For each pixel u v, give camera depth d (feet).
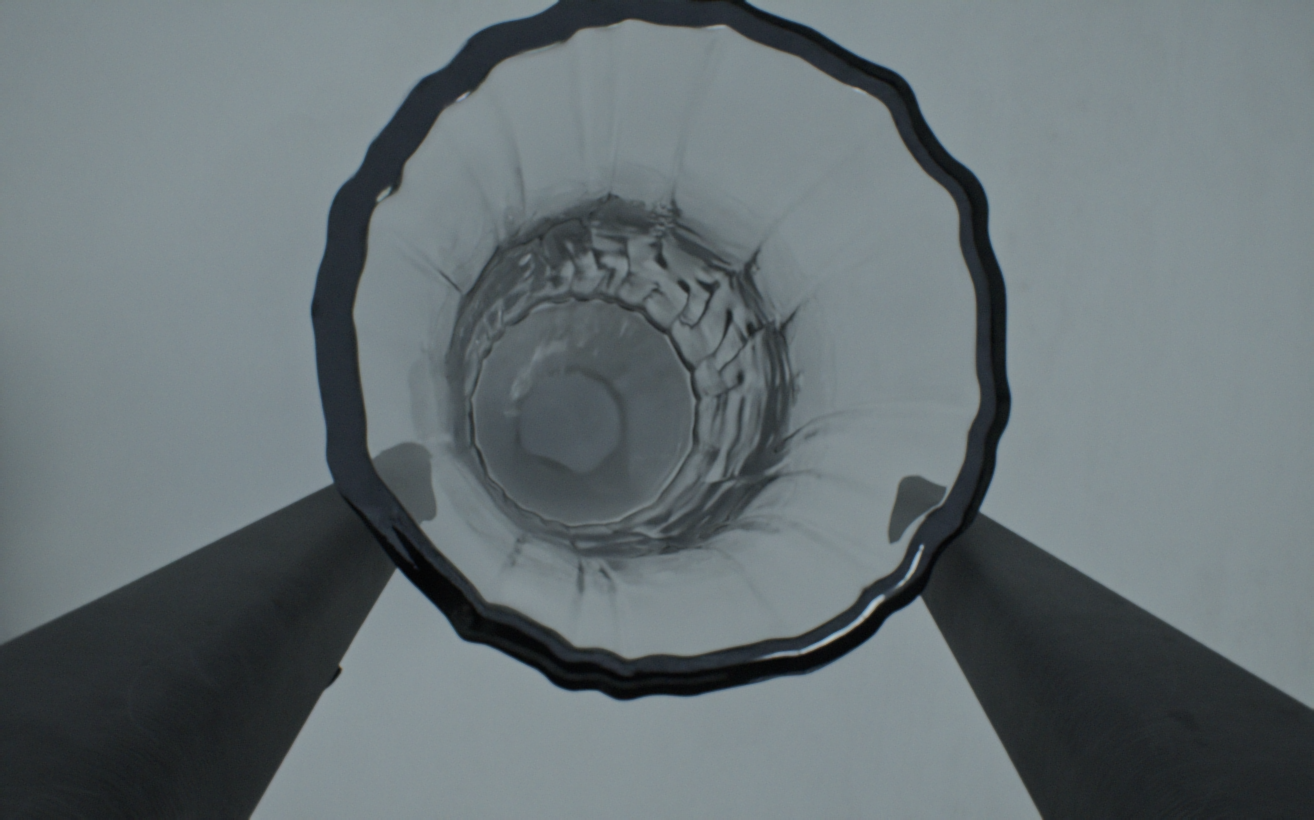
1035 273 0.998
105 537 0.864
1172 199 1.024
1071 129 1.011
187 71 0.890
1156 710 0.196
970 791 0.966
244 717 0.198
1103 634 0.228
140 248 0.878
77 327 0.868
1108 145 1.016
